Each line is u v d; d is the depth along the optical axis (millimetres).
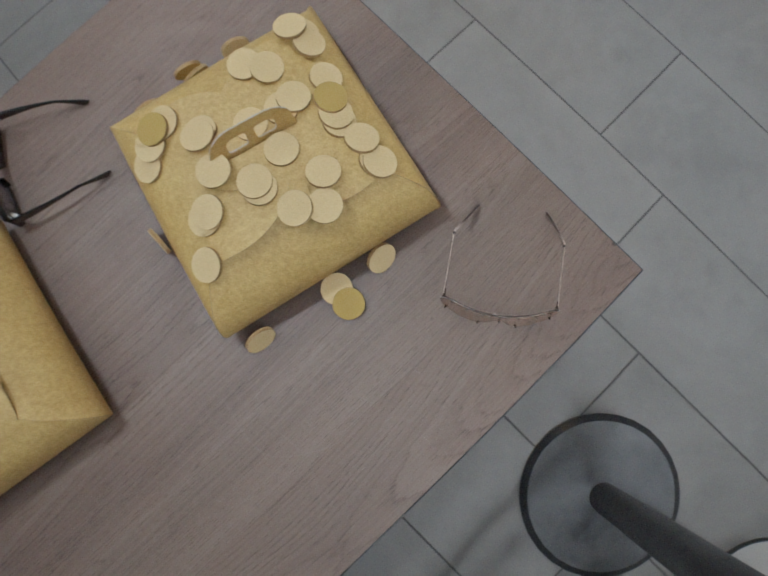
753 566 1406
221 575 824
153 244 917
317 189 799
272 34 884
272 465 856
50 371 795
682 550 943
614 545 1508
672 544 984
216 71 865
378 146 825
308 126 825
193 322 895
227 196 800
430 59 1797
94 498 842
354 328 896
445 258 918
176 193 811
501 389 881
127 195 931
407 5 1831
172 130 813
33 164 940
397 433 868
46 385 783
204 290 804
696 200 1723
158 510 841
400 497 850
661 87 1789
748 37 1825
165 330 892
